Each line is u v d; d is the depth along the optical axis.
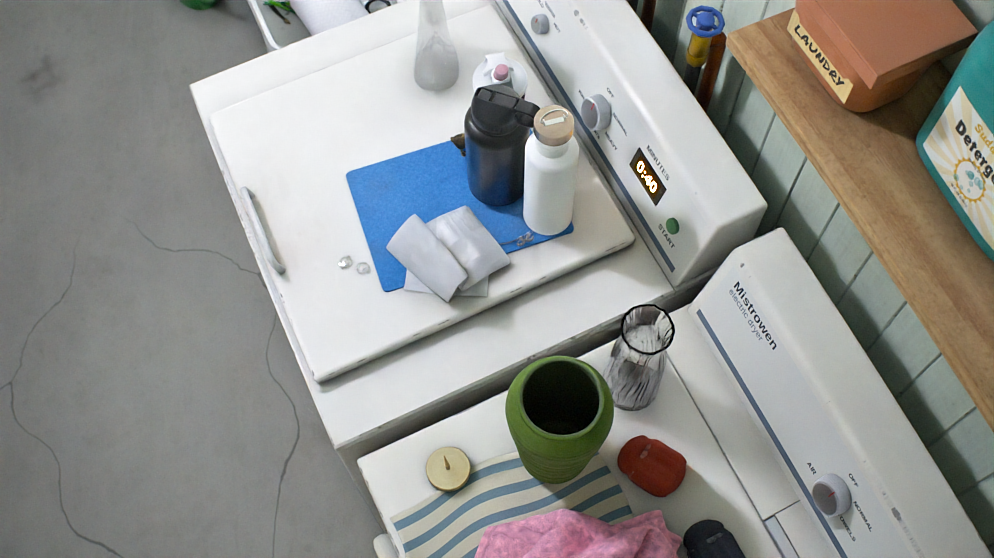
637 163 1.454
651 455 1.300
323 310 1.414
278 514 2.219
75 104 2.728
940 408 1.299
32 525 2.196
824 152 0.970
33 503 2.220
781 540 1.287
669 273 1.457
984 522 1.293
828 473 1.250
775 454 1.339
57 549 2.173
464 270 1.378
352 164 1.523
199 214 2.565
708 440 1.353
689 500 1.316
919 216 0.938
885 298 1.329
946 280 0.907
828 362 1.244
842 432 1.211
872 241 0.935
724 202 1.347
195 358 2.387
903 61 0.885
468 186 1.501
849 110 0.993
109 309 2.444
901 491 1.168
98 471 2.258
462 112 1.565
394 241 1.408
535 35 1.614
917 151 0.972
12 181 2.615
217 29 2.842
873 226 0.933
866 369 1.239
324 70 1.603
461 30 1.638
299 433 2.304
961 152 0.889
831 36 0.920
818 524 1.291
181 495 2.235
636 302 1.446
